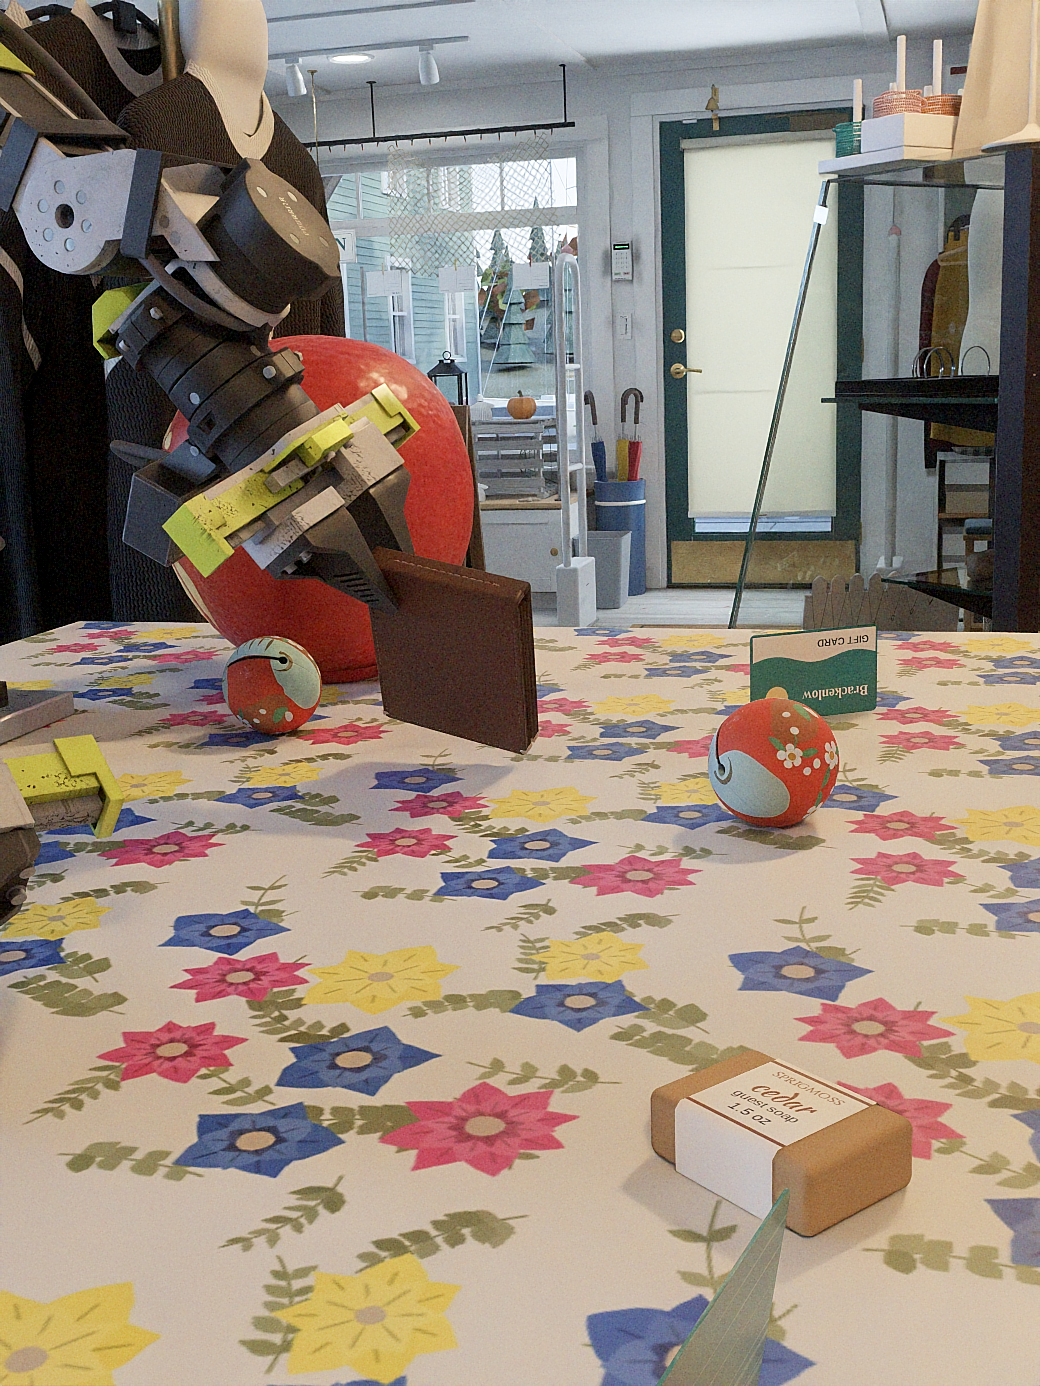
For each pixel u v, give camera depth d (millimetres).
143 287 799
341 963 581
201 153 1562
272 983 564
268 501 769
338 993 553
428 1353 350
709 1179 413
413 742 915
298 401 789
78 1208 417
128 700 1062
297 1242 397
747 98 6457
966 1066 479
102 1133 457
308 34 5731
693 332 6724
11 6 1588
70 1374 347
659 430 6865
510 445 6566
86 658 1225
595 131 6649
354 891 660
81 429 1600
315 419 788
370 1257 389
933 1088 466
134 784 844
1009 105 2242
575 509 6625
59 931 625
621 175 6677
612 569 6420
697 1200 409
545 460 6941
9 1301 376
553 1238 394
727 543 6893
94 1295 377
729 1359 297
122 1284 381
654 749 878
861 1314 358
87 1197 422
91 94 1586
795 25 5890
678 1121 419
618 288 6782
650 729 925
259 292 758
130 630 1351
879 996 533
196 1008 544
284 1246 395
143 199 747
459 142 6814
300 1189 422
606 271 6763
